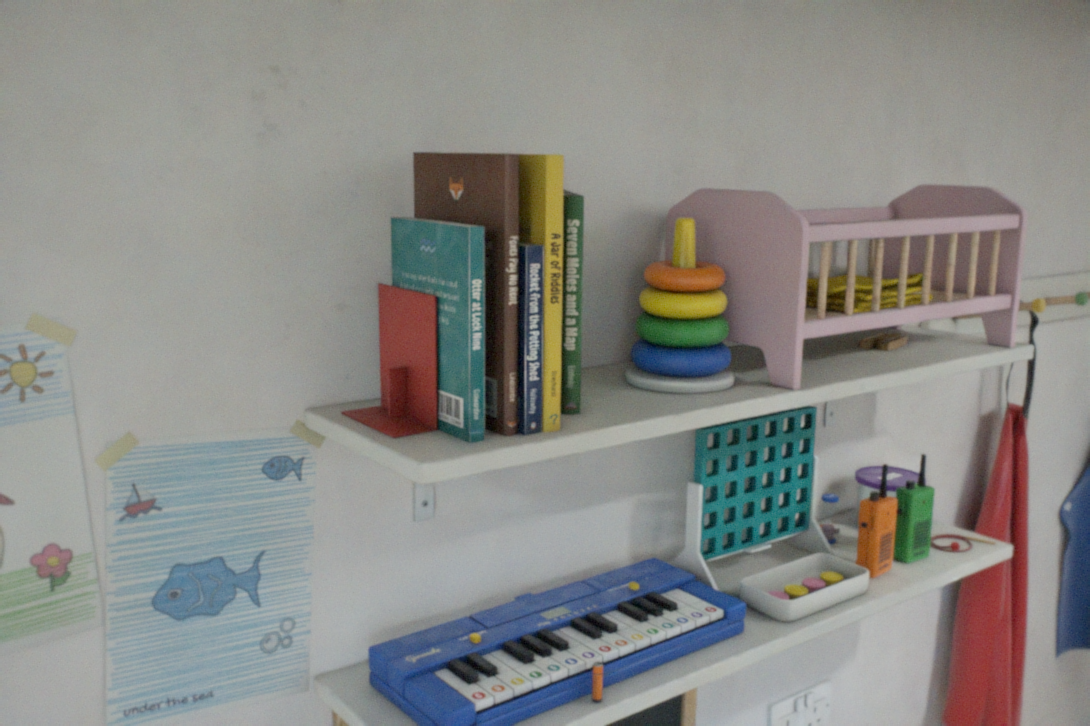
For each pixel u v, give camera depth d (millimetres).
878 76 1557
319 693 1133
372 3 1055
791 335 1186
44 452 936
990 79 1734
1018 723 1932
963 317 1732
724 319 1200
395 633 1200
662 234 1347
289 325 1059
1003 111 1773
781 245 1183
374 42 1064
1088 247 2028
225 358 1024
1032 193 1872
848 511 1685
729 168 1401
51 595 960
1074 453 2136
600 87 1247
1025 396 1857
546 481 1298
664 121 1317
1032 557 2101
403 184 1110
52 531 952
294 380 1072
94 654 995
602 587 1270
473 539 1245
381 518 1163
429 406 1005
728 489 1508
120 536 990
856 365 1333
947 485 1863
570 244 1034
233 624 1074
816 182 1512
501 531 1268
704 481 1362
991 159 1775
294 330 1063
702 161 1368
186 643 1047
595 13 1225
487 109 1158
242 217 1011
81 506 963
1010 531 1897
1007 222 1415
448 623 1168
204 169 982
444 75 1118
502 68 1160
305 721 1147
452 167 1006
